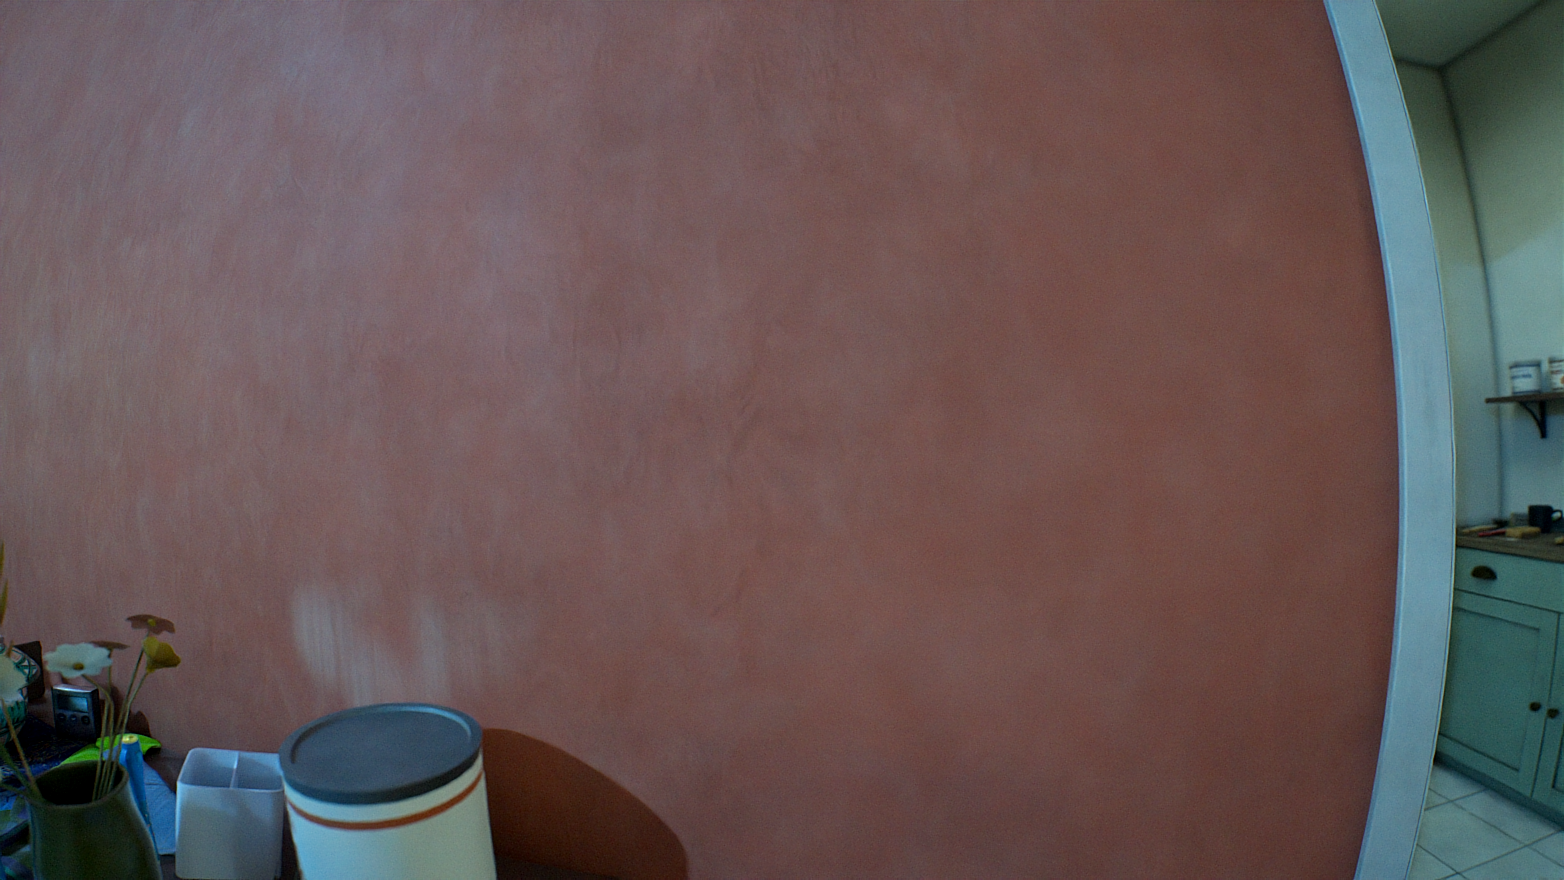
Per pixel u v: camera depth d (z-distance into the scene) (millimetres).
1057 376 542
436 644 567
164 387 627
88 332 654
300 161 633
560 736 549
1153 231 545
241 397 612
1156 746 503
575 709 550
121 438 630
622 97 599
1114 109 558
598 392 574
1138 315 540
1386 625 489
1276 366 524
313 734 416
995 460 540
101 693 605
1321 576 502
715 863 527
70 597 623
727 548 552
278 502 596
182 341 630
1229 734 497
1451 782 1319
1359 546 500
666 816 534
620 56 604
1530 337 1501
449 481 580
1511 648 1225
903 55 579
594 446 570
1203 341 532
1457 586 1467
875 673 532
